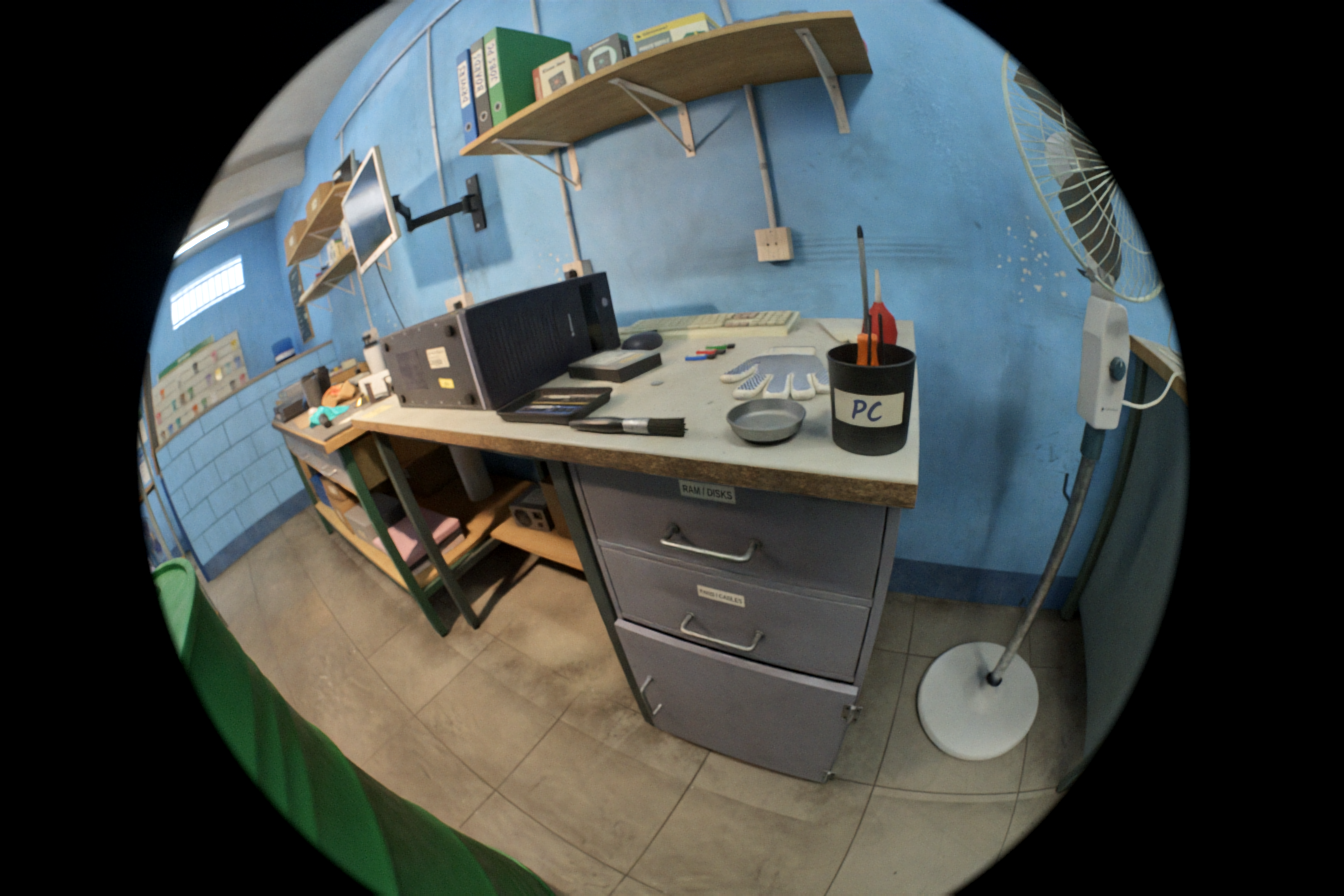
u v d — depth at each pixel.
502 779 0.815
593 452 0.491
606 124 0.903
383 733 0.915
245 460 2.040
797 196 0.828
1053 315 0.624
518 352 0.712
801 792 0.705
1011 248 0.622
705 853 0.611
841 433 0.373
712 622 0.600
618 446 0.472
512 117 0.718
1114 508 0.625
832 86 0.639
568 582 1.504
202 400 2.351
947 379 0.842
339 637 1.301
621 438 0.490
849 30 0.396
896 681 0.898
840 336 0.717
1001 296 0.686
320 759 0.264
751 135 0.798
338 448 0.964
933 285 0.767
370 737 0.893
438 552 1.192
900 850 0.486
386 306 1.914
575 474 0.596
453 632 1.322
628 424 0.486
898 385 0.324
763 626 0.549
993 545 0.932
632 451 0.461
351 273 2.007
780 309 0.984
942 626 1.000
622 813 0.726
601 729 0.950
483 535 1.473
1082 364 0.411
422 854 0.291
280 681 1.036
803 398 0.496
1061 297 0.593
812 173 0.783
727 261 0.991
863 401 0.338
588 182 1.057
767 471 0.384
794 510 0.439
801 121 0.727
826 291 0.905
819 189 0.795
